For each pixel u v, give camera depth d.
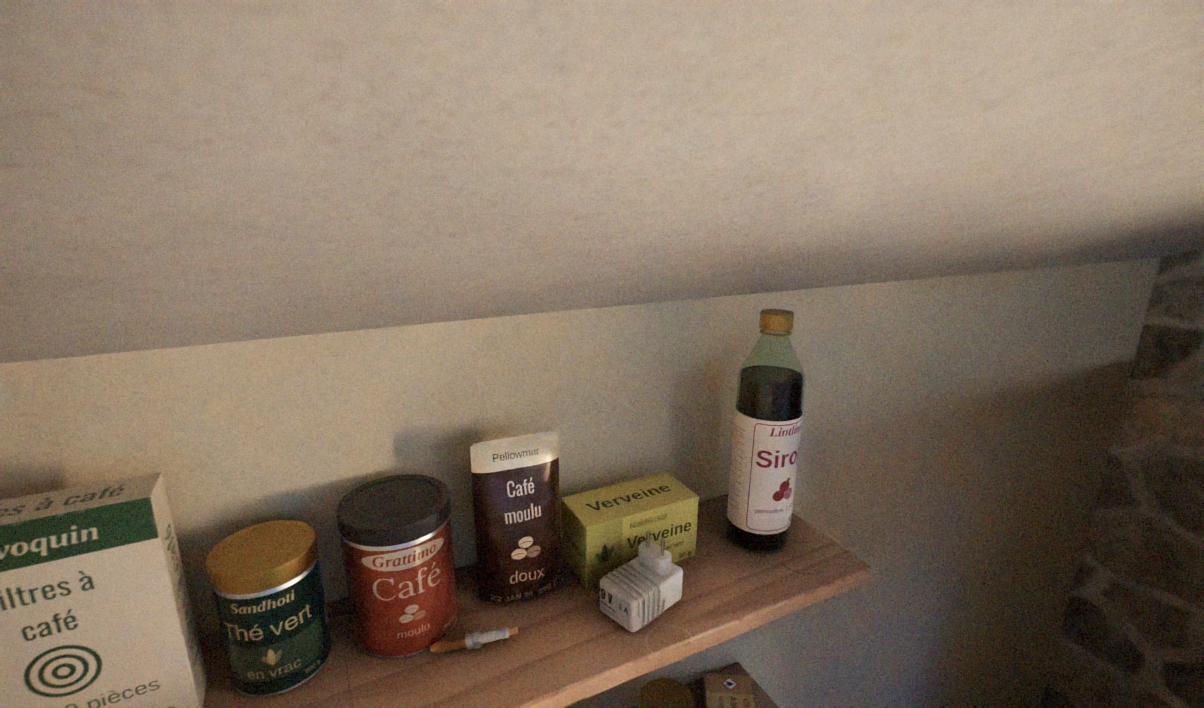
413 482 0.544
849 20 0.152
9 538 0.365
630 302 0.627
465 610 0.564
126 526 0.394
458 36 0.133
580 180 0.239
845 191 0.318
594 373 0.647
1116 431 1.302
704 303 0.691
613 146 0.210
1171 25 0.183
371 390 0.541
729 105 0.191
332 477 0.545
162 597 0.415
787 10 0.143
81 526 0.382
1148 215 0.582
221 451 0.496
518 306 0.535
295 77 0.139
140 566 0.404
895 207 0.375
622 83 0.167
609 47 0.148
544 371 0.618
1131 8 0.169
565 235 0.319
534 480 0.554
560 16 0.132
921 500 1.013
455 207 0.247
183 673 0.434
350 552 0.482
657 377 0.687
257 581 0.435
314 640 0.480
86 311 0.315
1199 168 0.400
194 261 0.261
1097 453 1.294
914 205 0.377
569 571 0.624
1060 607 1.417
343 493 0.553
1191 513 1.204
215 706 0.456
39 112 0.136
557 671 0.495
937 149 0.270
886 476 0.947
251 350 0.488
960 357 0.959
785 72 0.175
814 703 1.021
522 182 0.231
